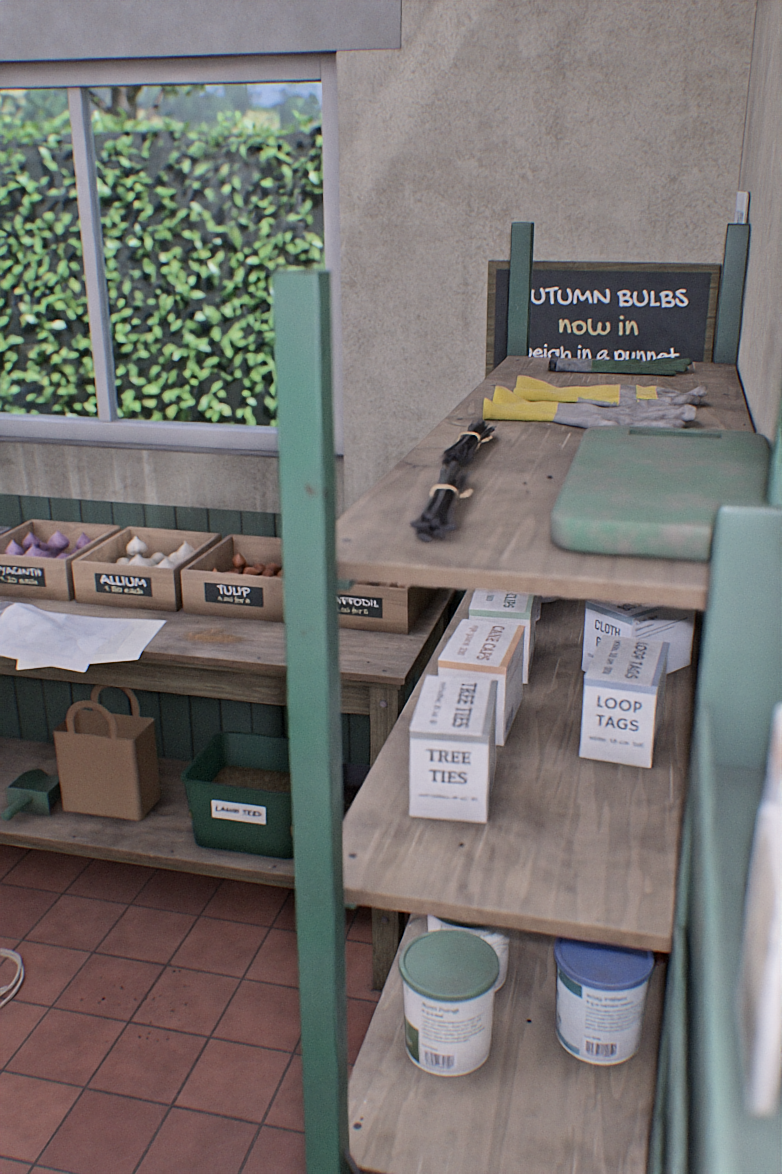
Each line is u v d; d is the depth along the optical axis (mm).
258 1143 2183
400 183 2512
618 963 1233
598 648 1270
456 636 1305
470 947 1259
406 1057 1257
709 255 2403
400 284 2590
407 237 2549
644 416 1389
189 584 2599
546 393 1538
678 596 834
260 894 2953
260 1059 2393
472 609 1392
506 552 909
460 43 2383
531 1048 1270
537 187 2443
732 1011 514
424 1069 1237
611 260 2456
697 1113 464
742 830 659
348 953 2724
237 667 2383
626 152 2375
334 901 970
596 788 1166
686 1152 654
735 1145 442
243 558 2785
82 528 2953
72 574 2701
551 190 2438
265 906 2903
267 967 2676
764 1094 455
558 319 2513
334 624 898
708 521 889
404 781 1181
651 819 1109
